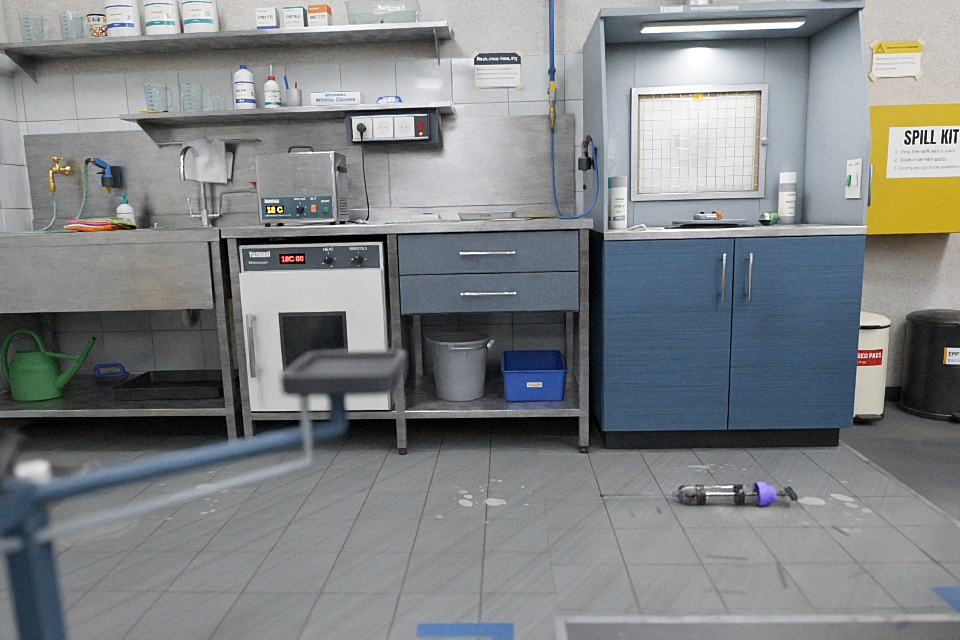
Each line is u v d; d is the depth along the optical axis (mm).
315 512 2111
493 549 1849
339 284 2473
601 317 2504
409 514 2079
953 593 1568
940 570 1669
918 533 1860
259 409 2569
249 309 2505
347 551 1860
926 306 3030
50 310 2546
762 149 2788
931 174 2659
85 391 2912
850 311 2401
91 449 2750
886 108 2627
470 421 2989
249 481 965
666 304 2429
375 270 2458
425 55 2953
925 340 2812
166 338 3228
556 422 2941
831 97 2556
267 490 2291
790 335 2426
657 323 2442
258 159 2629
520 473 2380
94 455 2677
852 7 2324
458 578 1706
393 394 2649
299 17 2822
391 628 1506
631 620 1507
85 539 1965
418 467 2464
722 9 2346
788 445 2556
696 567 1725
